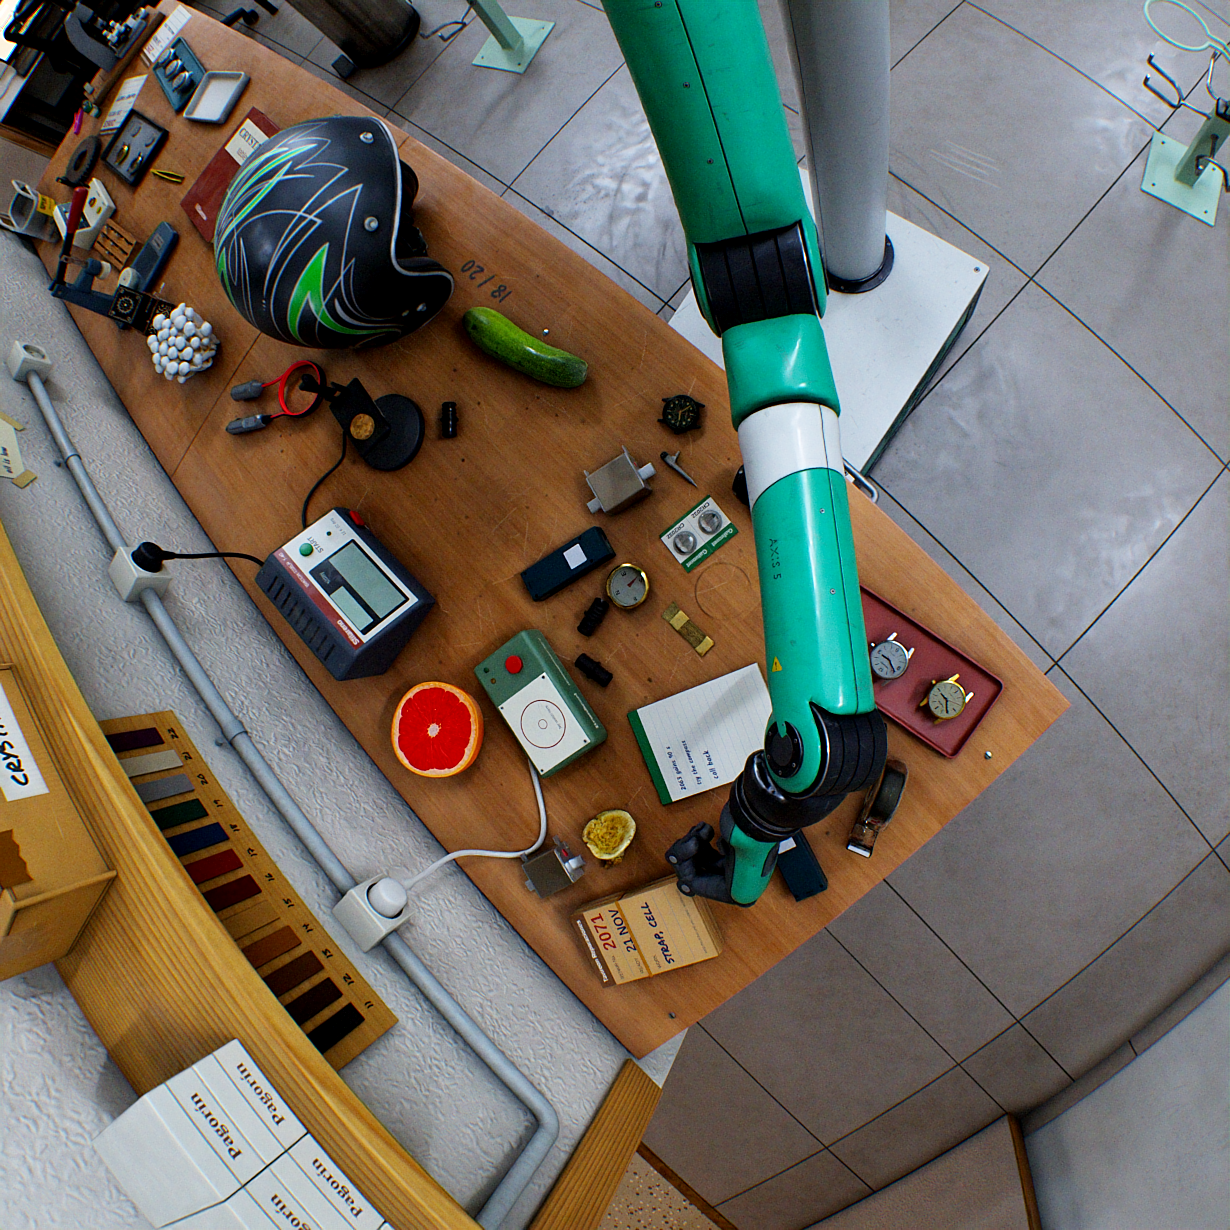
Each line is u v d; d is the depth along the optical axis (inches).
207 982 13.47
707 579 28.98
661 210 63.49
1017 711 24.98
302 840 27.28
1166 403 49.09
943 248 44.64
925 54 53.71
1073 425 52.14
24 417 32.89
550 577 30.29
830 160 32.22
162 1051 14.40
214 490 38.37
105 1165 12.94
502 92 68.90
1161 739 50.24
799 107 29.71
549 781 31.63
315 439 35.61
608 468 28.99
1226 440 47.20
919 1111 57.38
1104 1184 38.48
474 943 30.43
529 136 67.92
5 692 14.95
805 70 25.78
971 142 53.18
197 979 13.59
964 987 56.21
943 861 56.96
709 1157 64.68
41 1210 10.60
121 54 42.30
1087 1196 38.82
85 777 14.66
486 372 32.09
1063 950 53.13
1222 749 48.16
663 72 14.44
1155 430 49.57
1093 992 52.00
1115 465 51.04
